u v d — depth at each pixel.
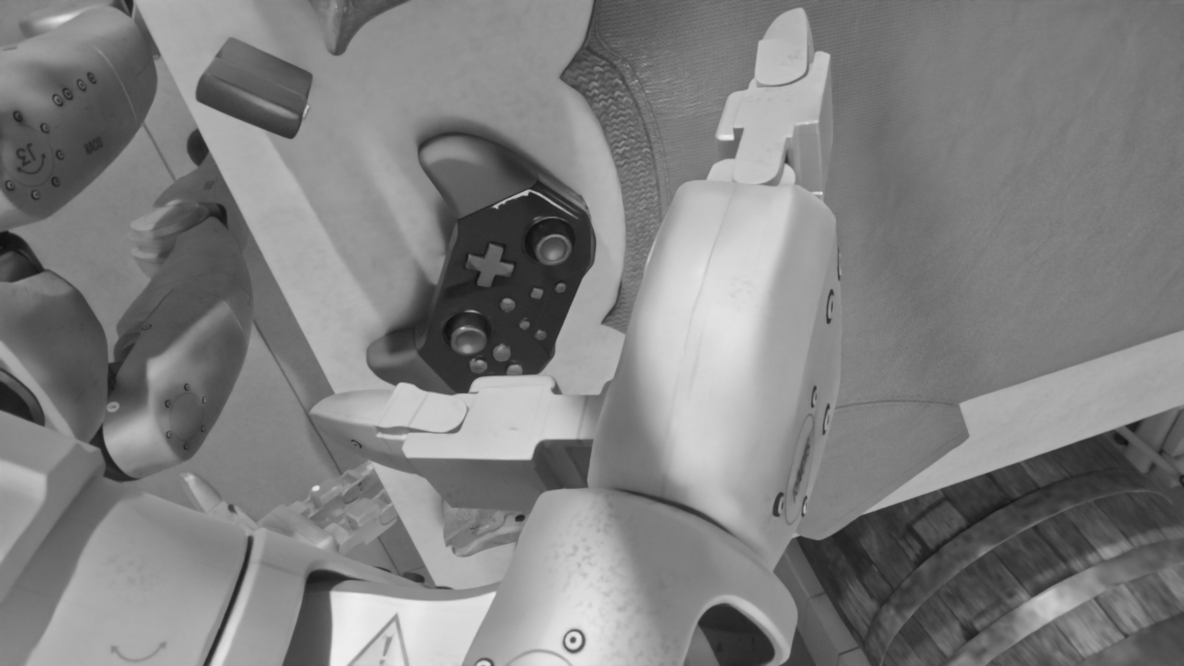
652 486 0.129
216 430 1.382
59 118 0.443
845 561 1.322
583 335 0.430
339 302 0.372
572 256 0.354
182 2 0.273
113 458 0.519
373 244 0.357
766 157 0.162
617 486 0.133
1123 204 0.485
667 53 0.334
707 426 0.129
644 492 0.129
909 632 1.177
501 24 0.311
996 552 1.103
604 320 0.424
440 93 0.322
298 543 0.131
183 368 0.562
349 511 0.602
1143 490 1.146
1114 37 0.398
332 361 0.392
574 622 0.109
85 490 0.109
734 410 0.128
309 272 0.357
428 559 0.518
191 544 0.112
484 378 0.180
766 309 0.132
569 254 0.341
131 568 0.102
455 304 0.352
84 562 0.099
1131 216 0.495
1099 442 1.236
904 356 0.519
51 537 0.098
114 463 0.524
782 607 0.122
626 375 0.140
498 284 0.352
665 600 0.111
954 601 1.117
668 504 0.126
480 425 0.166
